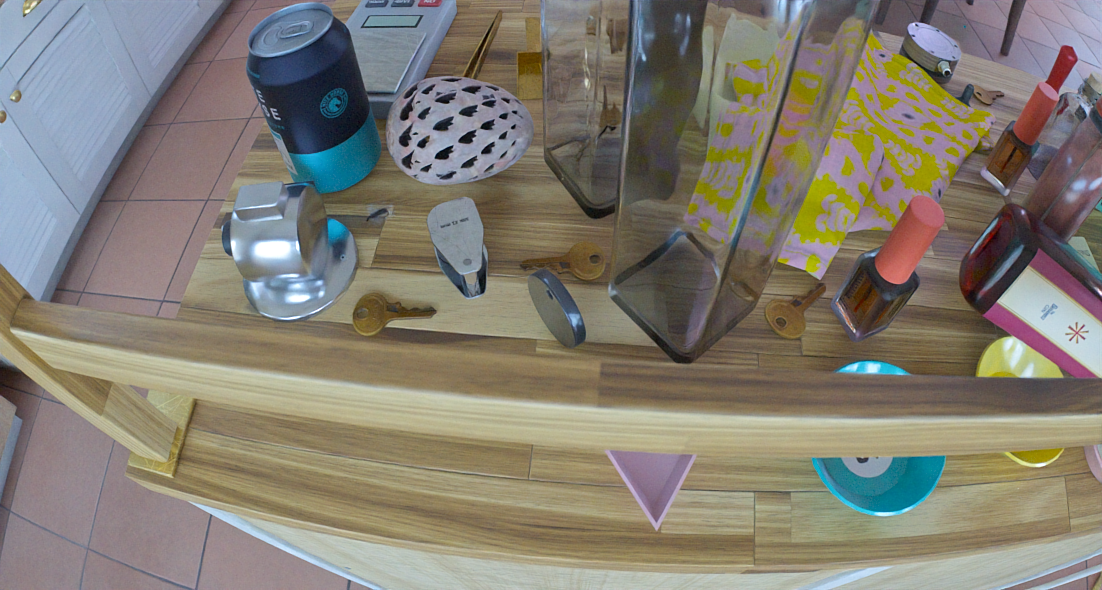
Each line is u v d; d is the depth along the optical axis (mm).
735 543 246
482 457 271
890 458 256
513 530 254
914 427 141
